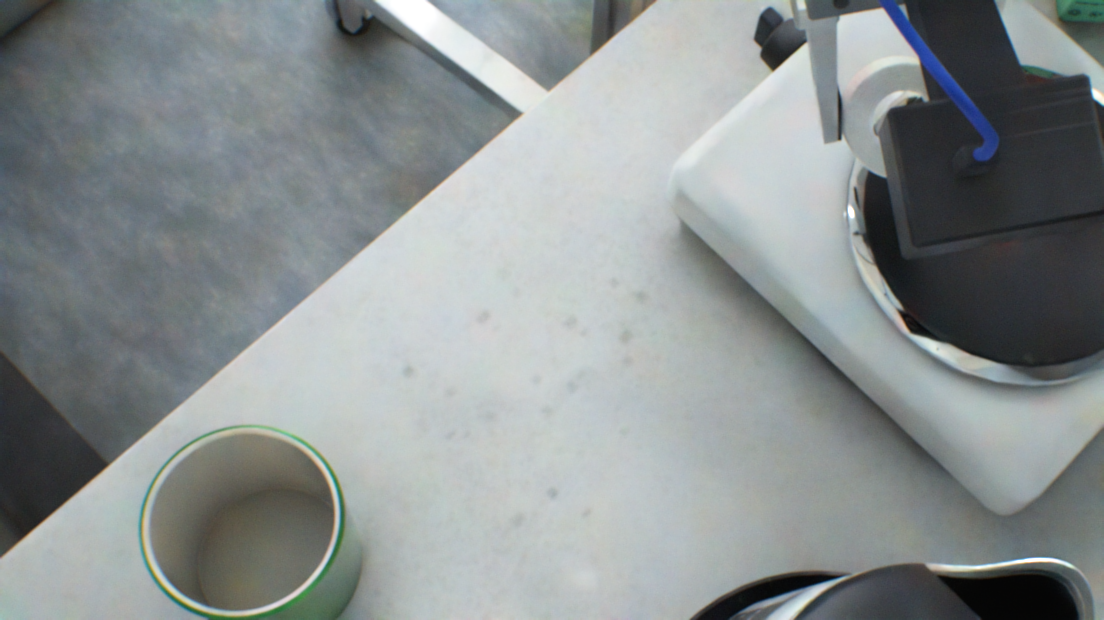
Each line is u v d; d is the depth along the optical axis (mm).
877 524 758
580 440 755
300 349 755
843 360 745
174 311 1677
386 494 737
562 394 762
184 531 683
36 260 1678
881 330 723
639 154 805
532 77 1807
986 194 503
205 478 674
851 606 521
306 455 648
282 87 1770
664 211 797
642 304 780
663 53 824
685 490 753
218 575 711
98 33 1767
